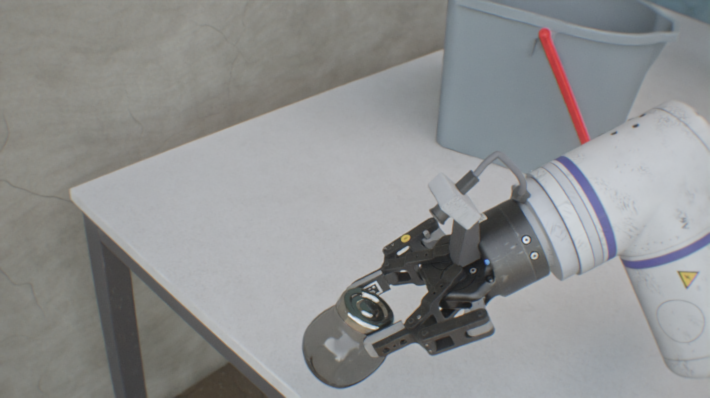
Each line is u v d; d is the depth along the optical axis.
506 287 0.549
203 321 0.757
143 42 1.053
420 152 1.094
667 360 0.573
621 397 0.704
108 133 1.084
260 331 0.735
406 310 0.787
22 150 0.974
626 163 0.524
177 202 0.913
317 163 1.033
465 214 0.518
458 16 0.979
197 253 0.831
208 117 1.243
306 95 1.431
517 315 0.798
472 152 1.093
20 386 1.180
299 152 1.054
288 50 1.322
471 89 1.034
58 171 1.042
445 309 0.572
